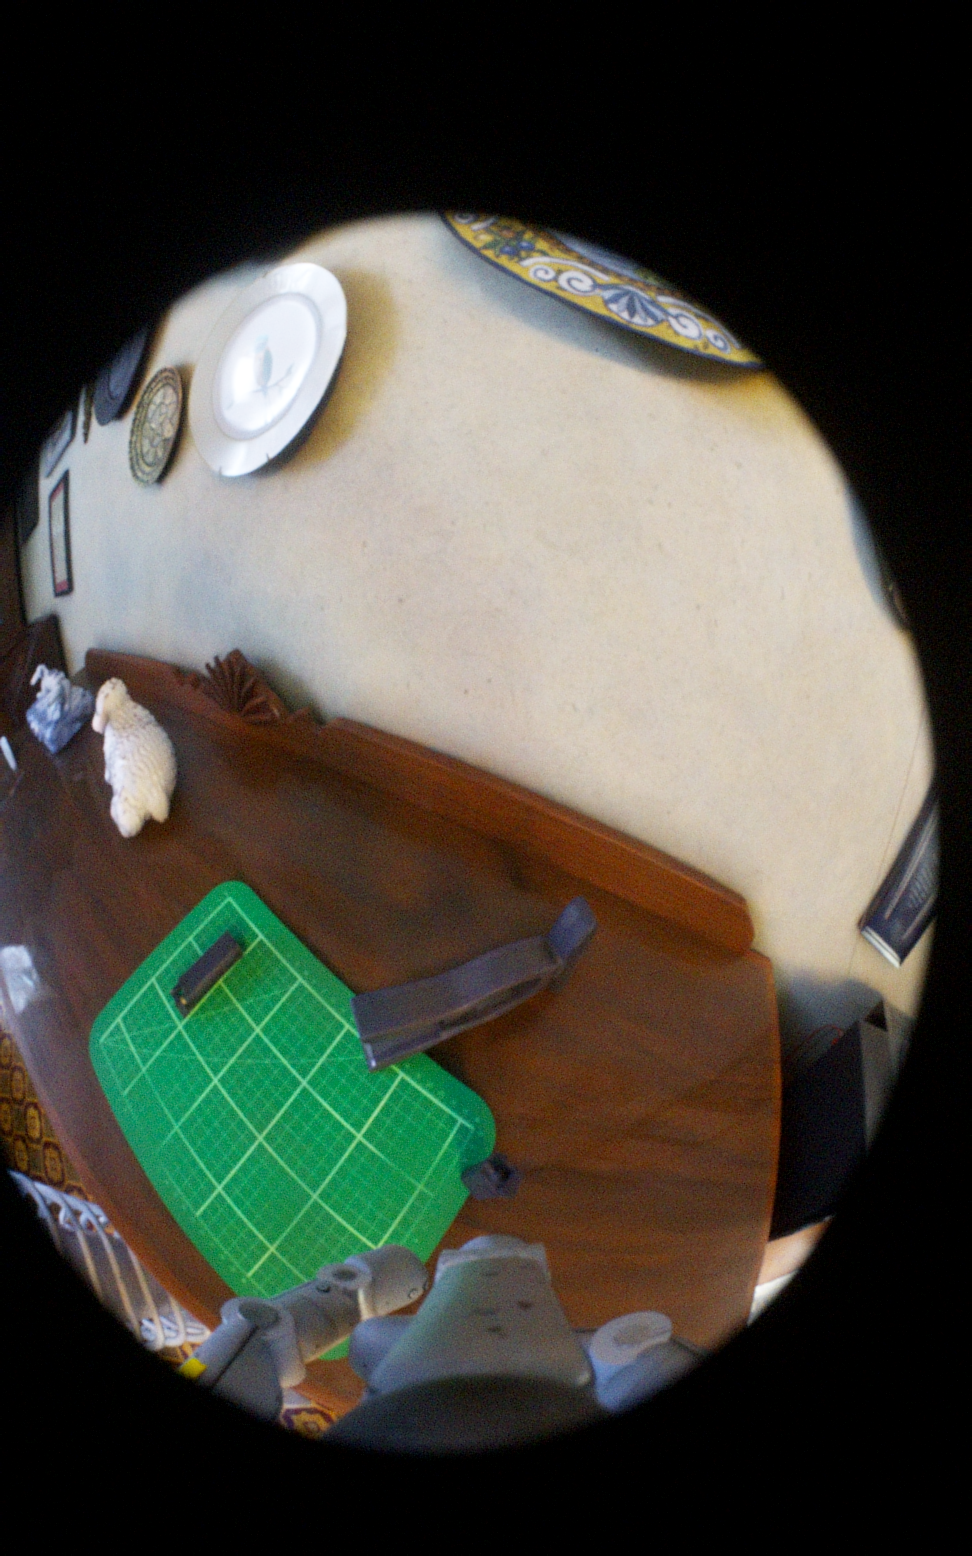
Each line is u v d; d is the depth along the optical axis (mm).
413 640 366
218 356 184
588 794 381
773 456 113
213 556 383
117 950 261
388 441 256
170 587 435
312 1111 221
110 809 363
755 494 148
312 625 397
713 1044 274
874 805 188
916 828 130
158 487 332
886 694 129
